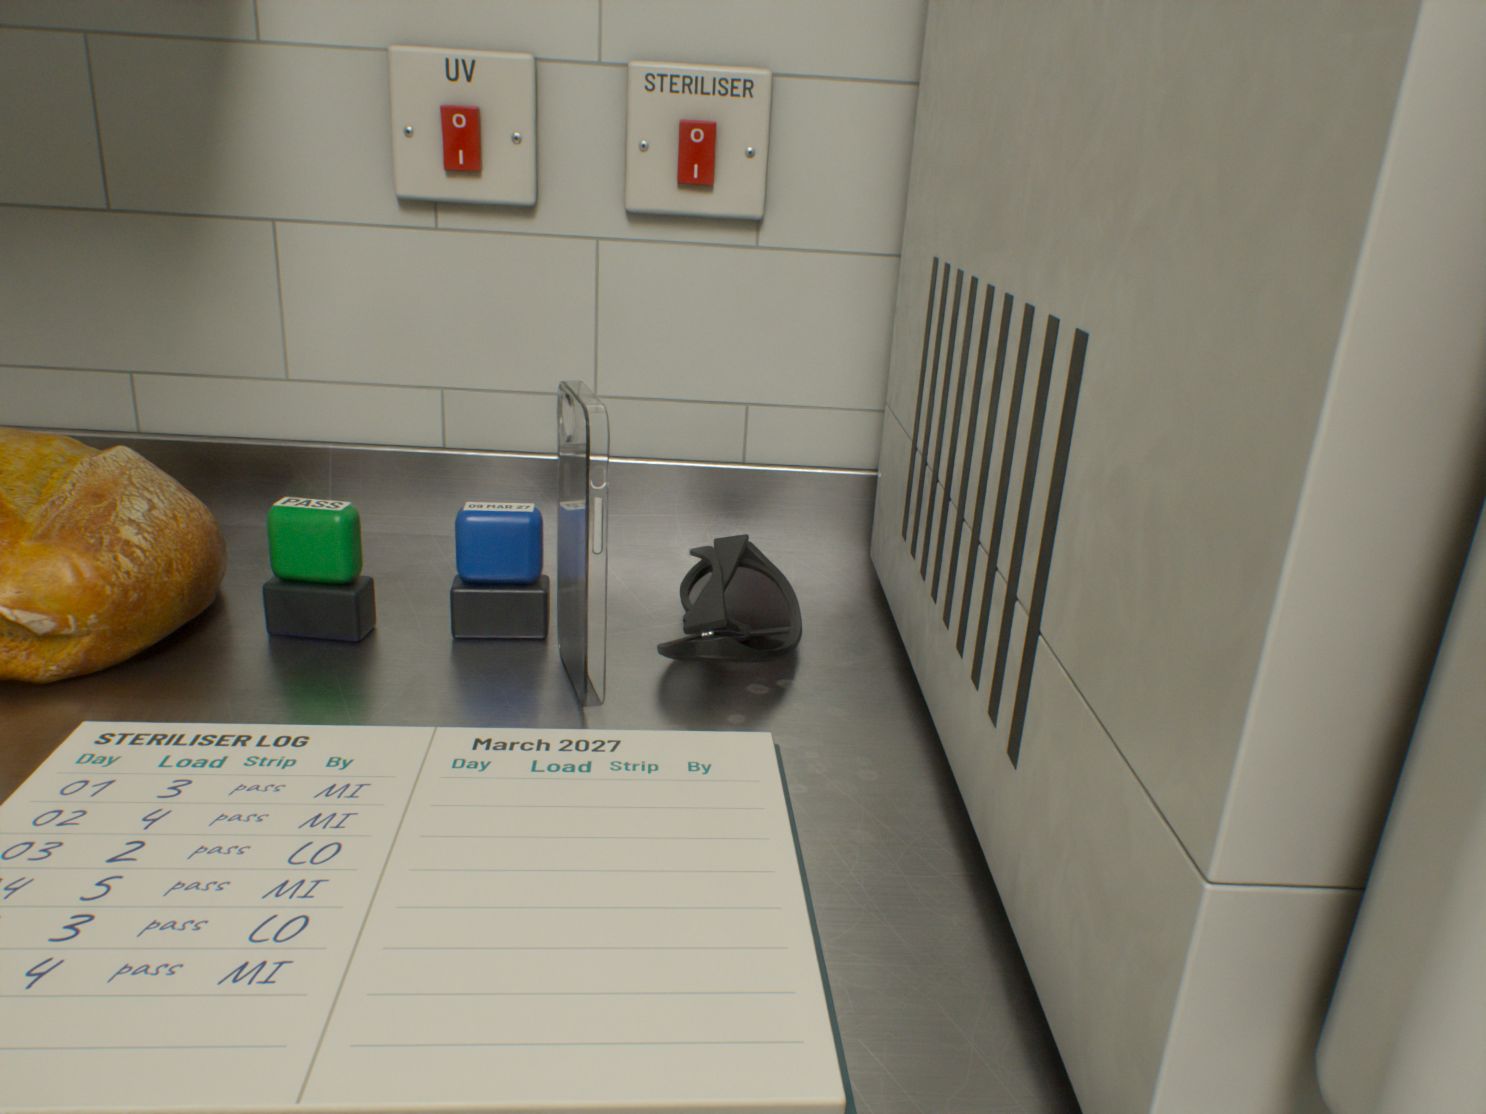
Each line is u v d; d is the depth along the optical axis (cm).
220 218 69.1
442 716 52.7
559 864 40.6
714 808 44.6
